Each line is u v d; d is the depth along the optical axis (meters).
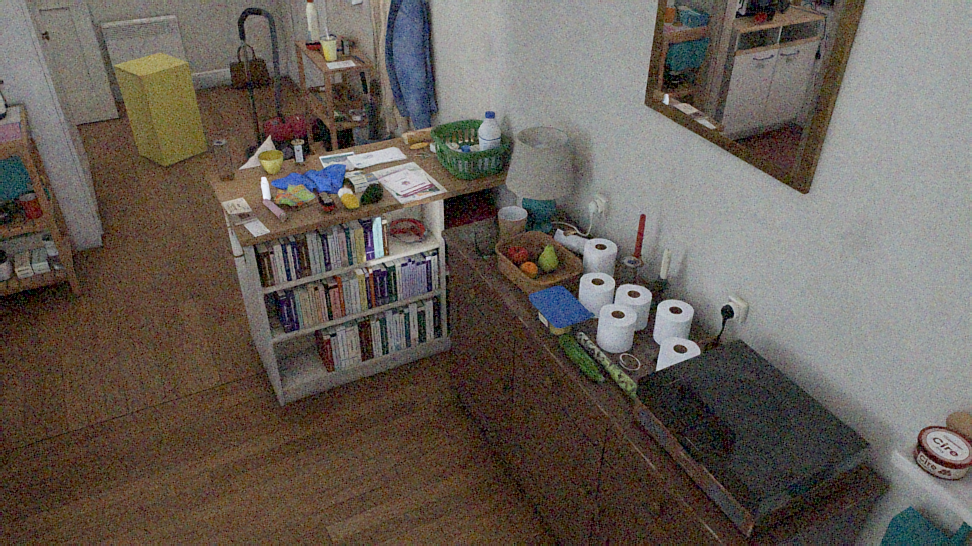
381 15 3.706
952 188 1.462
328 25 4.932
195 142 5.008
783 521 1.679
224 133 5.340
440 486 2.810
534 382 2.343
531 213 2.598
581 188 2.676
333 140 4.373
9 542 2.580
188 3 5.668
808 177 1.744
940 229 1.506
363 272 2.999
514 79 2.901
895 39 1.485
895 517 1.687
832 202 1.723
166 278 3.874
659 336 2.164
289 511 2.705
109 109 5.450
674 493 1.747
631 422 1.920
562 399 2.195
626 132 2.352
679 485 1.757
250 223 2.705
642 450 1.843
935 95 1.443
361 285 3.019
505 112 3.040
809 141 1.713
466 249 2.574
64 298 3.720
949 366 1.569
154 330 3.528
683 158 2.144
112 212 4.410
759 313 2.035
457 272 2.692
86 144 5.152
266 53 6.139
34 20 3.706
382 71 3.877
